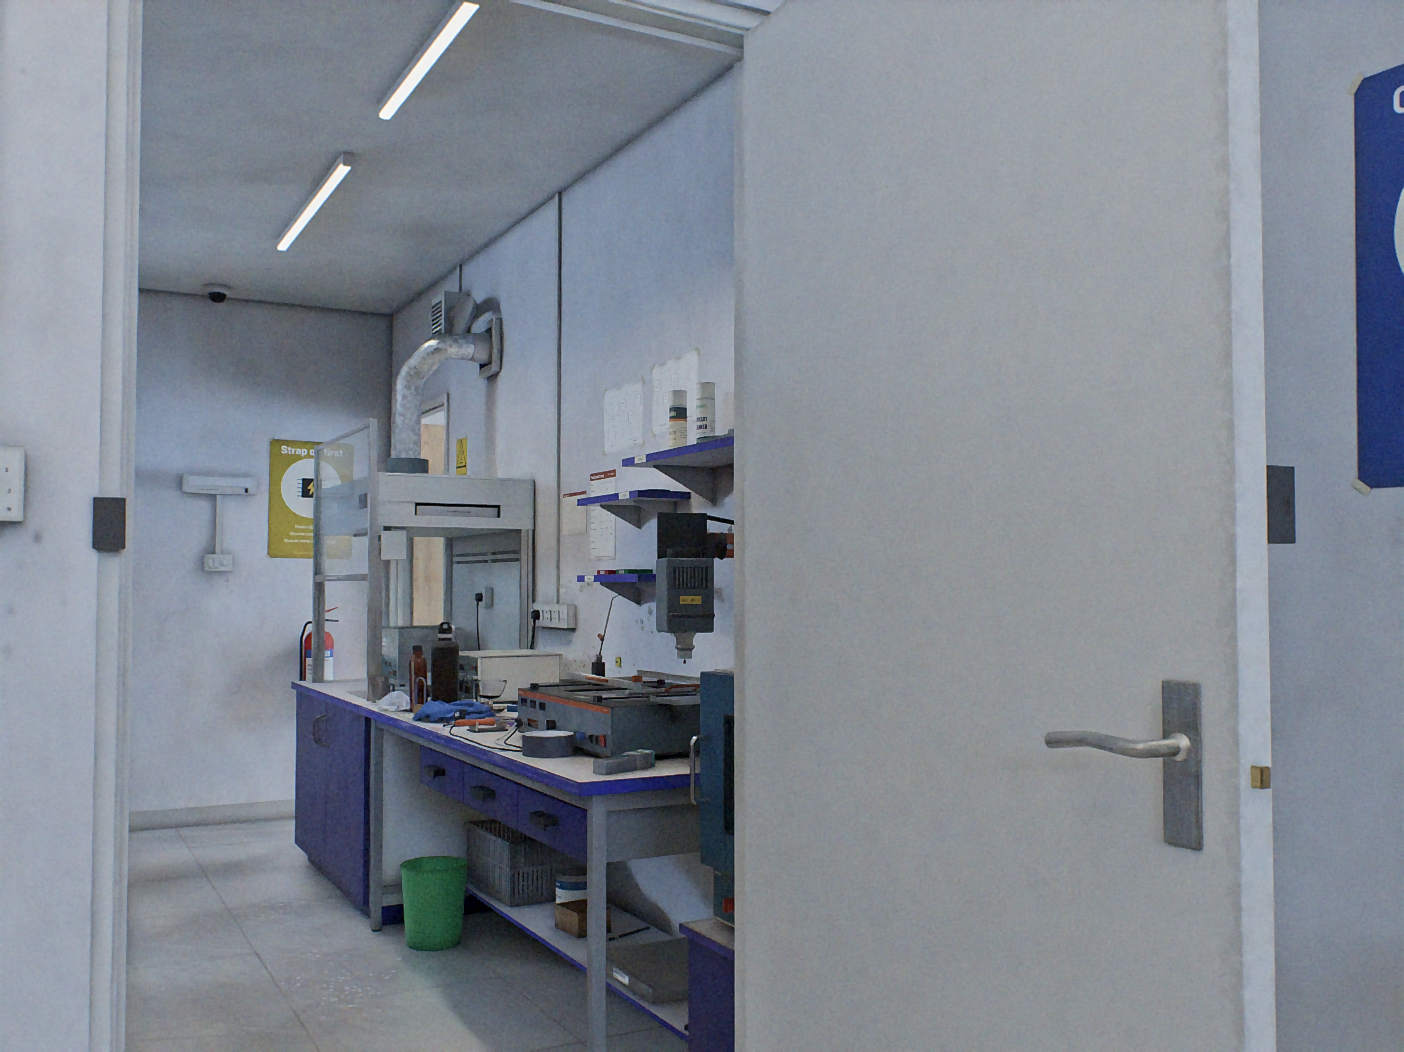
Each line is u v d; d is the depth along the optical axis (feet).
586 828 8.694
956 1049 4.665
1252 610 3.599
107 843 4.780
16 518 4.523
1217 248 3.656
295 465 20.788
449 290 18.746
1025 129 4.410
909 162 5.025
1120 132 4.006
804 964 5.636
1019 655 4.391
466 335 16.681
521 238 16.063
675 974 10.207
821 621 5.557
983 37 4.624
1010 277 4.467
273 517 20.591
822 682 5.541
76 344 4.737
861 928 5.236
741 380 6.477
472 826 13.752
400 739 14.166
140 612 19.588
